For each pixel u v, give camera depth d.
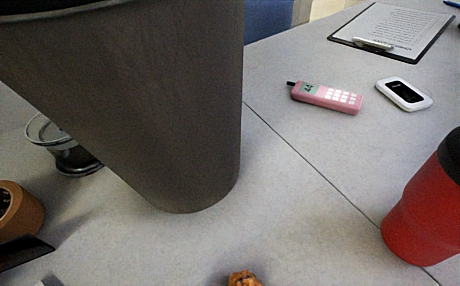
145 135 0.193
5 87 1.618
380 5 0.802
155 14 0.132
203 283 0.297
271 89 0.545
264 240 0.326
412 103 0.468
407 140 0.424
